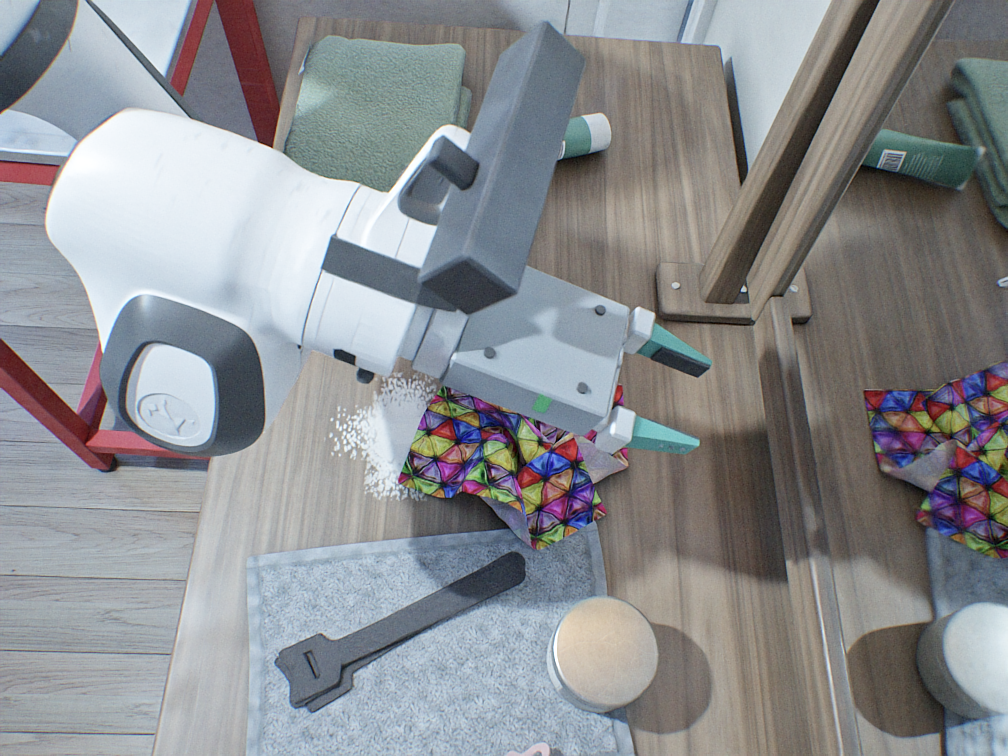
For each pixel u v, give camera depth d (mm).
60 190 359
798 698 606
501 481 632
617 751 577
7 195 1796
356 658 587
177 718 569
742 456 694
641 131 857
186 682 580
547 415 423
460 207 292
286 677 579
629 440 413
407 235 373
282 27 1136
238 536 631
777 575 648
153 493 1515
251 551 626
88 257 377
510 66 327
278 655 584
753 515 670
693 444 427
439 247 288
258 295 379
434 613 605
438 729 575
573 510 651
